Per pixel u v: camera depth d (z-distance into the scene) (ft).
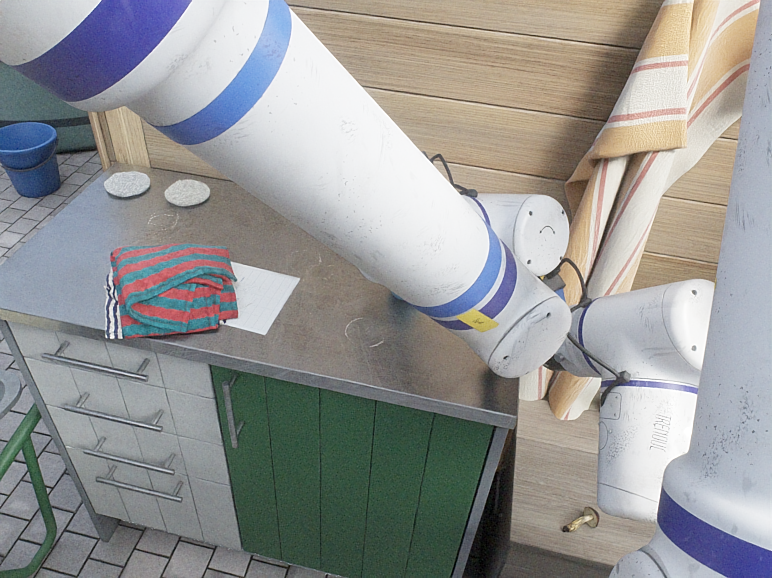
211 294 3.283
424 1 3.311
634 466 2.061
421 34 3.423
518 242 2.366
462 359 3.156
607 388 2.187
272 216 4.034
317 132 1.137
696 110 3.327
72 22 0.801
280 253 3.744
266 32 1.005
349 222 1.325
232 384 3.326
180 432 3.897
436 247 1.502
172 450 4.059
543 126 3.594
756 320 1.279
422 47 3.466
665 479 1.470
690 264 3.942
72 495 5.592
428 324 3.338
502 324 1.877
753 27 2.962
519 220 2.363
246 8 0.972
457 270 1.599
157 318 3.132
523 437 4.083
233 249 3.751
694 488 1.360
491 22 3.301
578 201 3.830
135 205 4.054
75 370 3.726
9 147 9.097
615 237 3.478
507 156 3.762
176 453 4.072
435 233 1.477
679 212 3.737
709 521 1.298
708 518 1.300
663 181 3.251
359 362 3.107
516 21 3.269
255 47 0.993
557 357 2.482
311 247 3.804
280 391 3.397
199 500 4.413
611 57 3.274
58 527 5.359
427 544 4.075
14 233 8.458
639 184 3.273
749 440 1.279
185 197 4.070
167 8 0.837
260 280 3.545
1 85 9.228
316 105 1.115
